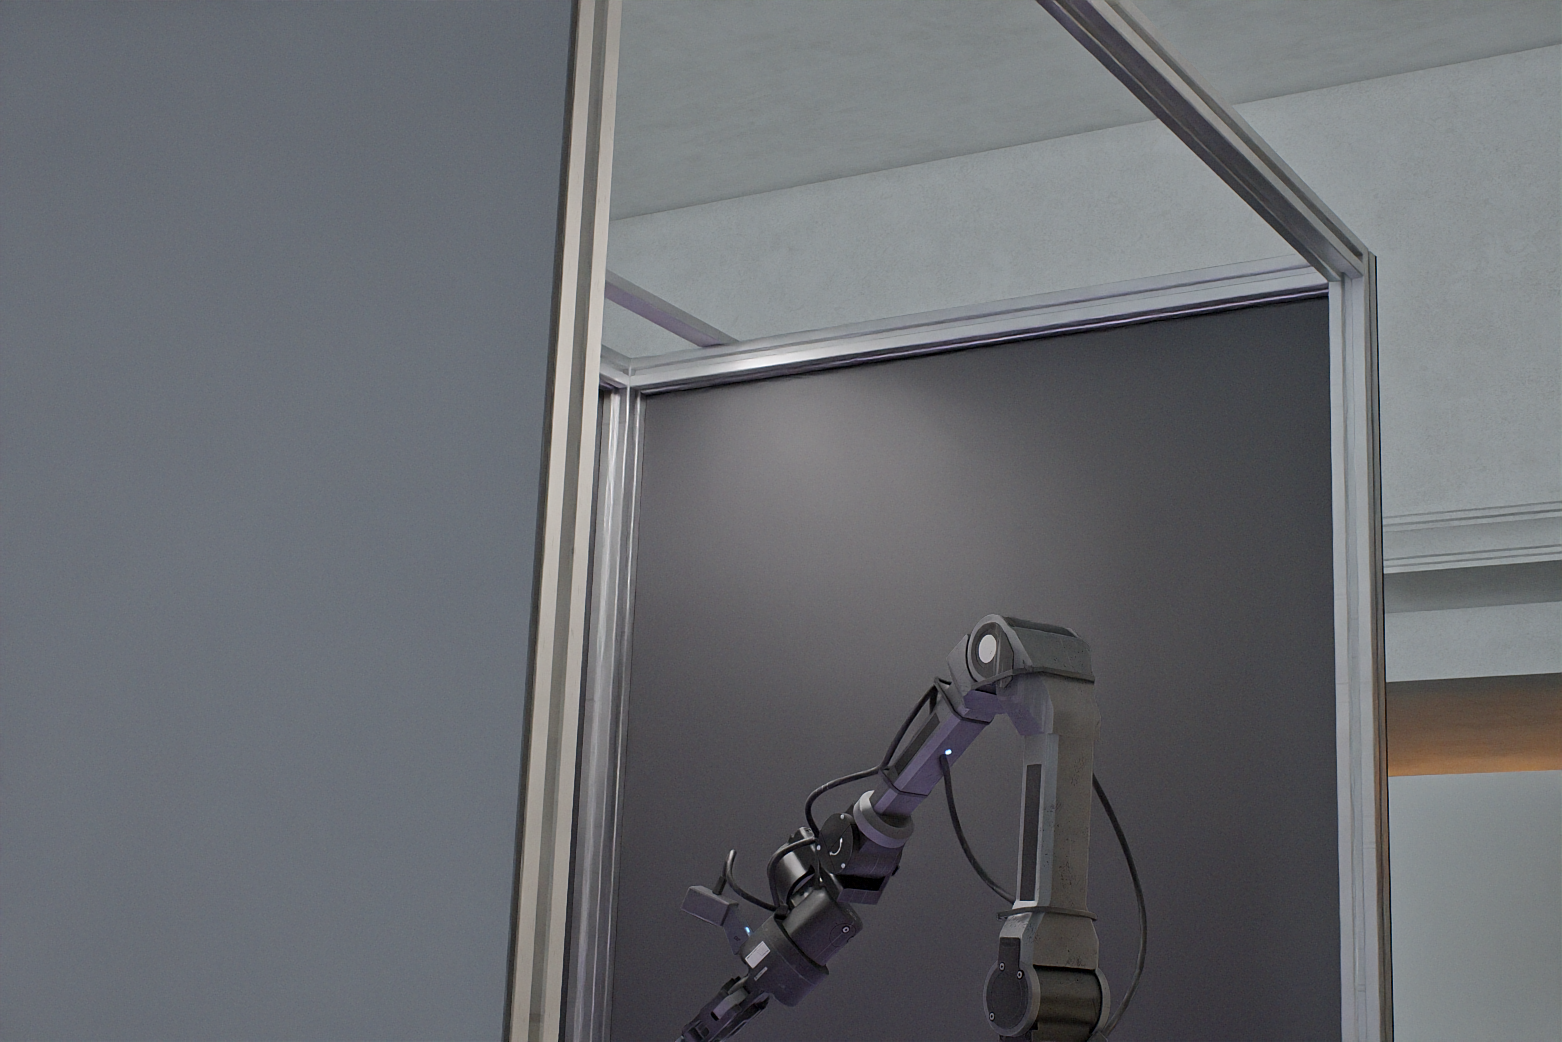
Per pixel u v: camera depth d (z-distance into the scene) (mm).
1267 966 2399
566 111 1235
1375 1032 2287
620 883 2844
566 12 1250
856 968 2648
